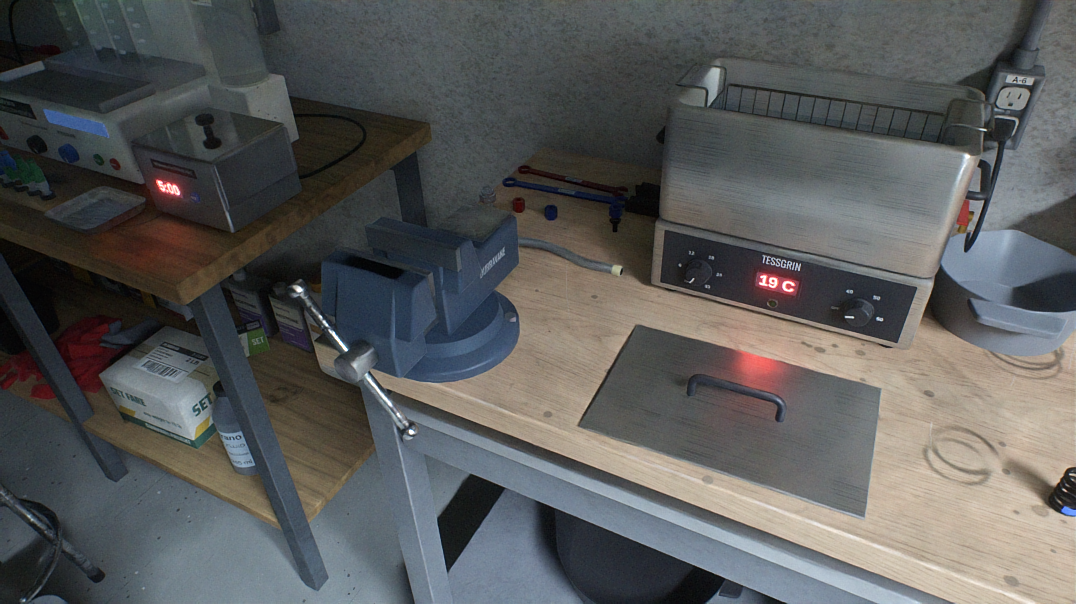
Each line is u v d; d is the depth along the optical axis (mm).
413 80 1437
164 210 1167
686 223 887
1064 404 786
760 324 913
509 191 1222
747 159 803
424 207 1586
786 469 717
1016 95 926
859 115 878
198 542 1714
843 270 823
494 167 1464
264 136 1126
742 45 1101
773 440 748
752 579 809
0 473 1904
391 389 885
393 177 1618
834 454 731
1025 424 764
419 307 723
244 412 1254
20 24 1967
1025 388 808
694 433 759
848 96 891
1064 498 686
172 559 1678
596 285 991
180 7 1289
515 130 1389
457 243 774
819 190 784
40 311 1965
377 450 1052
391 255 812
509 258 932
